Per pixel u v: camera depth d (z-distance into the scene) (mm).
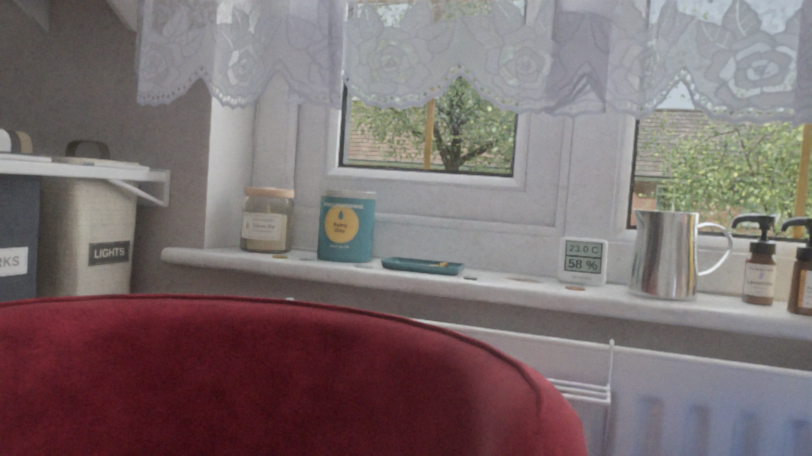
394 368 601
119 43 1052
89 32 1070
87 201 894
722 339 793
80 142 1050
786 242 901
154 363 640
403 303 917
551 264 980
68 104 1088
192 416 652
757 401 707
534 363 780
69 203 877
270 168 1121
